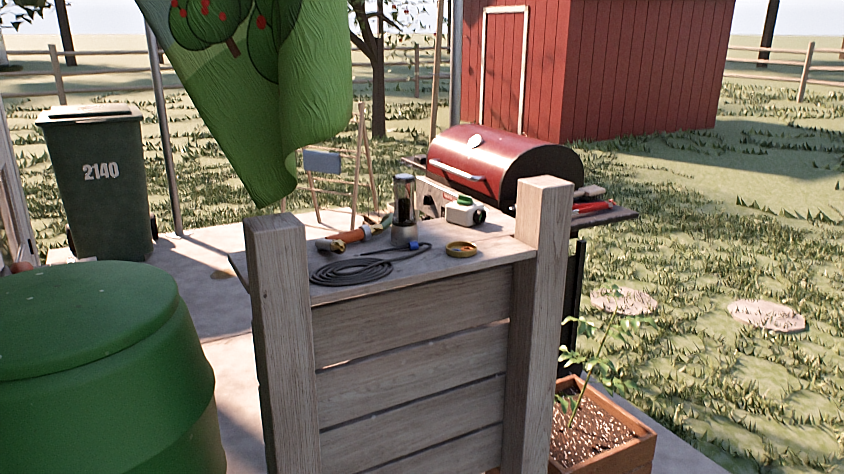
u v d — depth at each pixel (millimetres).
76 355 956
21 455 939
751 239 4791
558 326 1394
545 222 1273
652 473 2062
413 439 1405
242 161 1106
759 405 2678
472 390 1450
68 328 1004
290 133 947
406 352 1315
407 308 1279
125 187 3692
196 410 1152
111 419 997
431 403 1397
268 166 1126
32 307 1062
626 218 2018
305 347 1083
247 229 1011
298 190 6235
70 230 3678
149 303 1104
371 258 1222
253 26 1030
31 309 1055
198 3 997
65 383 951
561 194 1271
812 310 3580
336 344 1220
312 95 919
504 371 1502
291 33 903
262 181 1133
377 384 1303
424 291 1287
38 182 6382
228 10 1007
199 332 3001
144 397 1040
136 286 1165
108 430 995
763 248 4578
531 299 1340
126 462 1016
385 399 1327
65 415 954
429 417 1408
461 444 1489
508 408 1501
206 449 1202
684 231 5012
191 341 1182
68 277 1191
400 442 1388
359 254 1258
